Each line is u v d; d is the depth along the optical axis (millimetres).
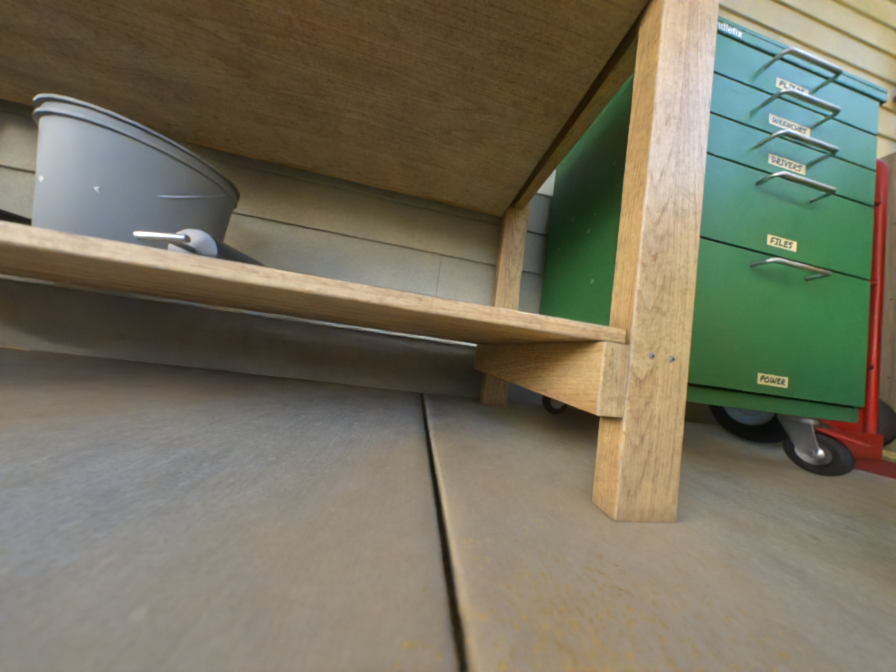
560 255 811
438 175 711
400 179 752
